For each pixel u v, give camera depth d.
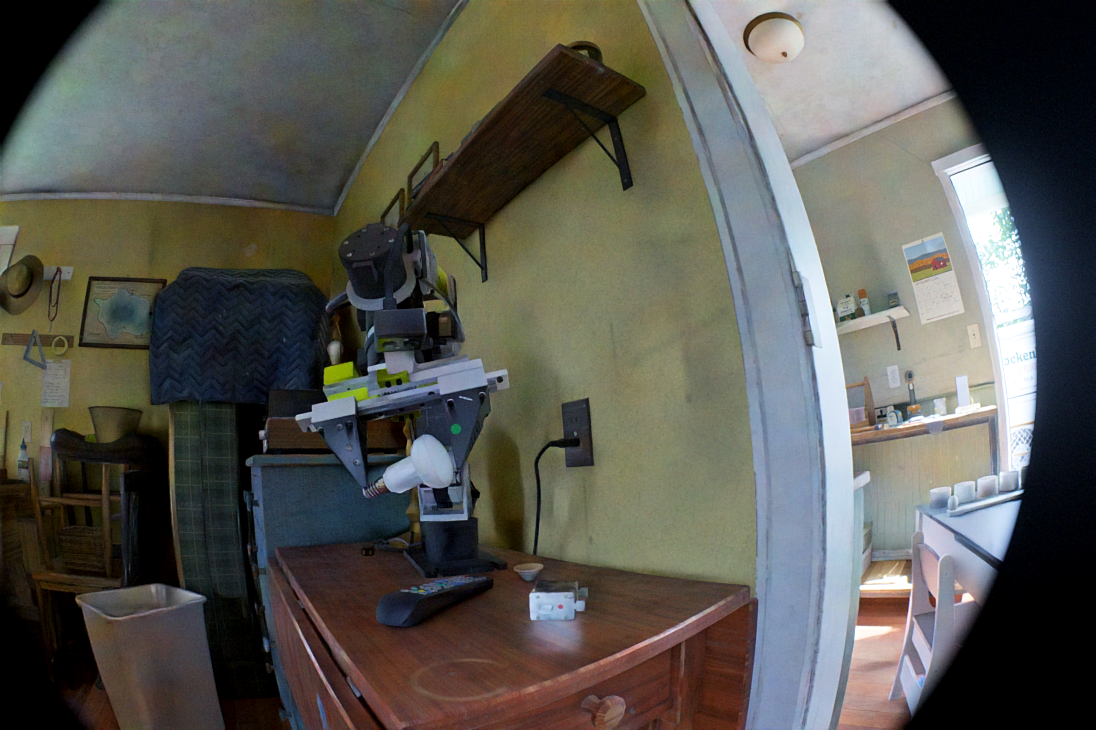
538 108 0.732
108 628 0.830
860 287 2.020
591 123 0.774
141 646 0.874
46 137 1.383
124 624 0.845
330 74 1.675
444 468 0.384
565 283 0.880
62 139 1.460
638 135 0.713
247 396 1.584
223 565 1.417
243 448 2.117
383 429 1.150
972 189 2.143
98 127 1.511
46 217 1.797
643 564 0.681
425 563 0.713
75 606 1.370
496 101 1.130
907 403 1.755
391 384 0.430
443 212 1.084
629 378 0.736
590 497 0.798
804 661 0.406
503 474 1.038
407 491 1.132
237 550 1.464
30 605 1.072
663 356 0.678
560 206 0.897
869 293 1.972
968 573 0.623
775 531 0.480
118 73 1.251
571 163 0.868
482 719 0.263
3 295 1.548
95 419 1.637
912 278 1.722
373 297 0.460
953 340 1.523
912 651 0.798
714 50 0.556
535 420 0.946
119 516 1.401
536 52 0.974
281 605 0.621
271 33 1.362
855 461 2.020
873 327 1.957
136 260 2.132
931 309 1.630
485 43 1.205
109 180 1.945
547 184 0.934
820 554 0.430
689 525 0.615
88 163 1.730
